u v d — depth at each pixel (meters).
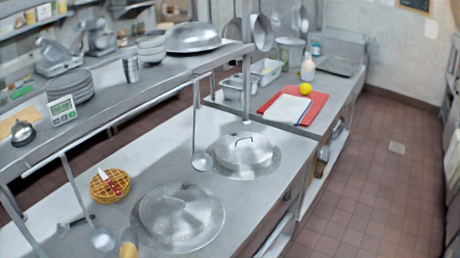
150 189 1.038
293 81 1.932
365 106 3.609
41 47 2.547
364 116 3.360
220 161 1.160
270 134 1.358
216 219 0.906
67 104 0.640
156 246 0.803
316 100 1.636
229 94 1.655
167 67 0.985
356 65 2.248
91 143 2.955
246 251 1.004
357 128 3.109
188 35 1.073
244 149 1.162
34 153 0.549
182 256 0.776
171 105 3.718
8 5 0.385
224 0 4.800
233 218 0.912
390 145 2.771
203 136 1.356
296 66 2.179
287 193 1.175
